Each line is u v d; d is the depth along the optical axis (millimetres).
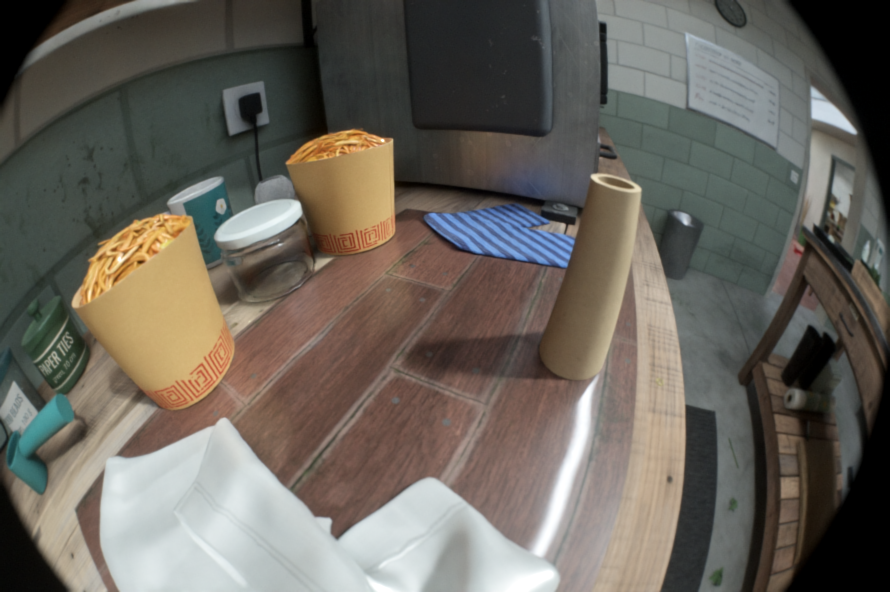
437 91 303
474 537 89
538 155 341
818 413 376
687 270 1798
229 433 131
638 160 1673
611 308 137
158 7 146
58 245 167
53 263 163
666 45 1037
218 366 172
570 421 143
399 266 276
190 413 150
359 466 132
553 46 247
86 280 95
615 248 120
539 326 204
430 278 258
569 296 148
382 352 195
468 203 399
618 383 157
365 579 72
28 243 111
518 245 290
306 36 408
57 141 115
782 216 1052
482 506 113
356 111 422
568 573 78
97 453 103
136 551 53
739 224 1381
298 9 373
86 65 98
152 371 126
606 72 273
